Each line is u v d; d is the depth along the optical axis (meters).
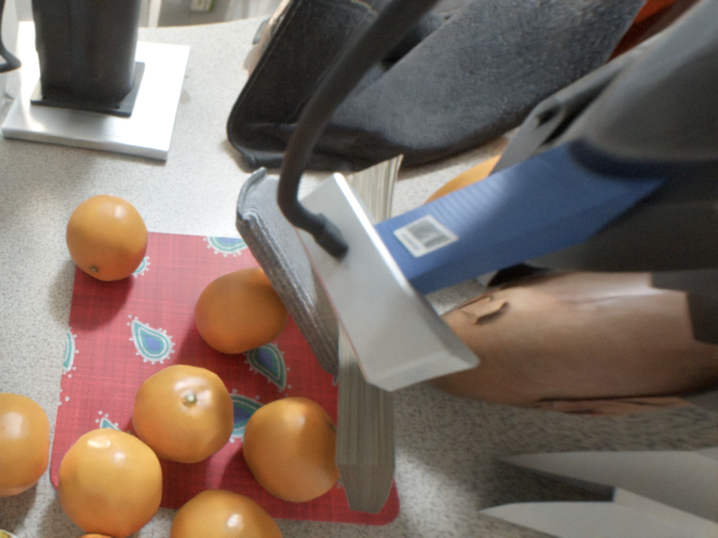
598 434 0.267
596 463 0.248
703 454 0.238
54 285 0.316
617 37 0.330
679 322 0.214
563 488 0.256
